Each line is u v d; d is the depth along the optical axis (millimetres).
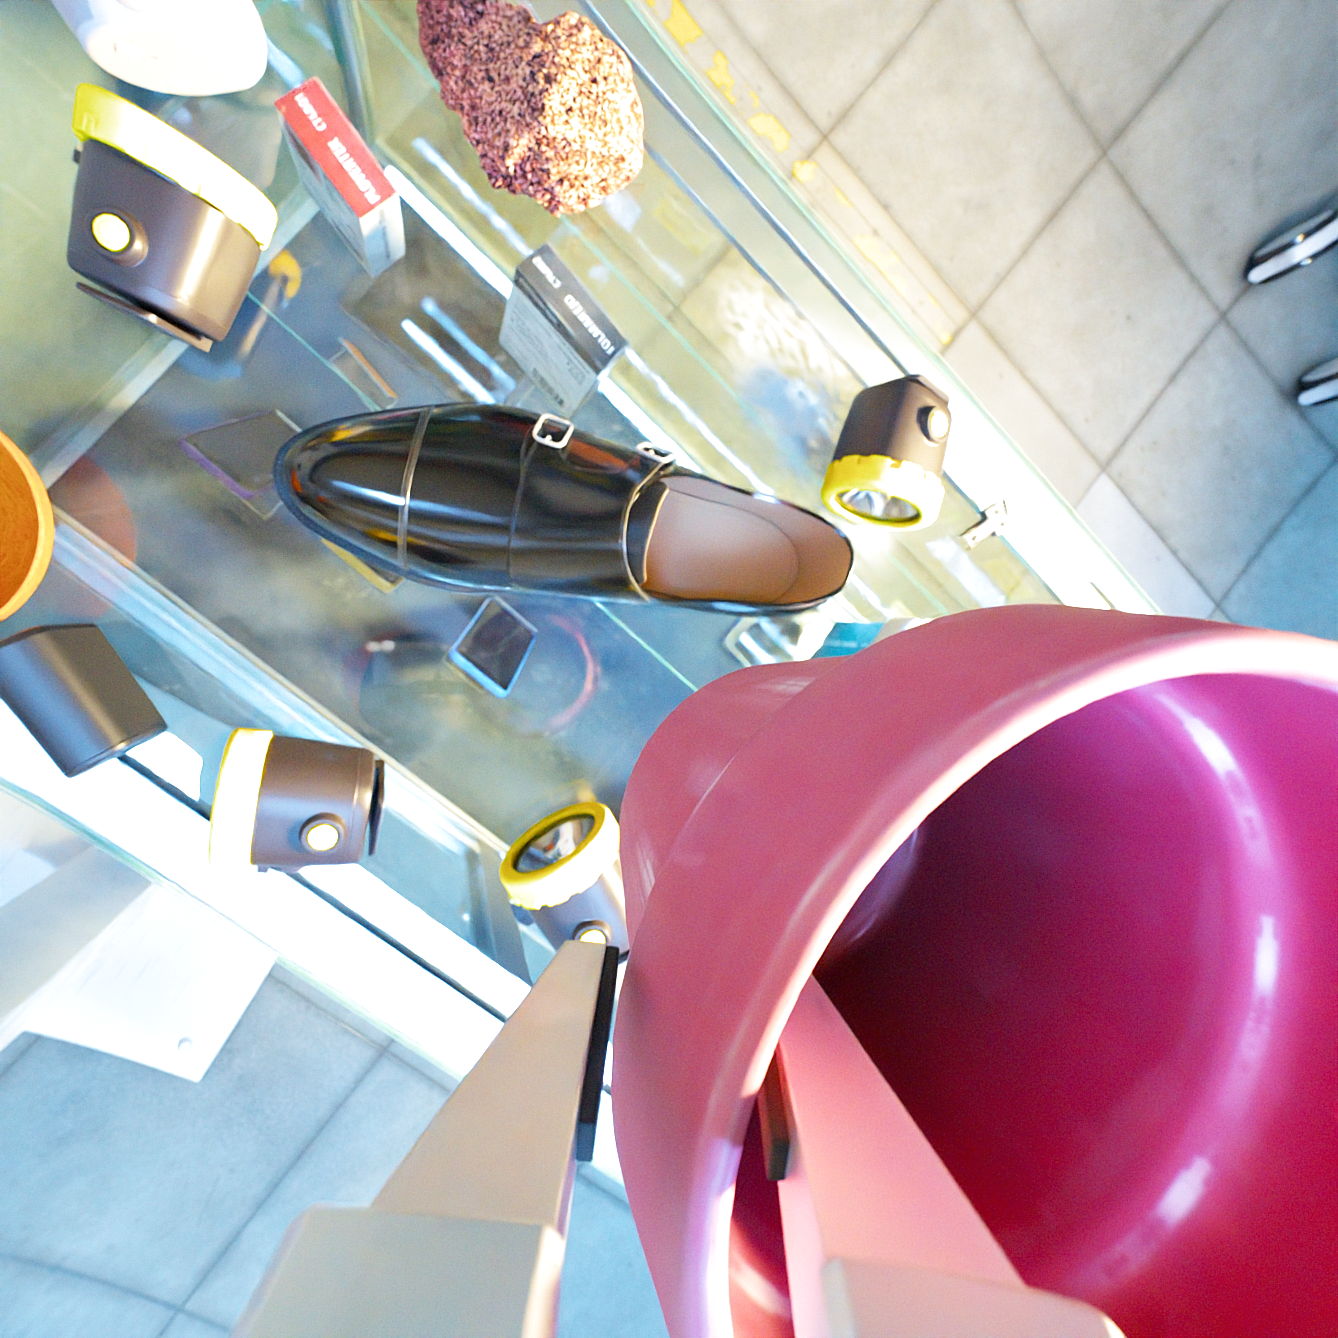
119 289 355
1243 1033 158
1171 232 1714
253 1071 1337
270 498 831
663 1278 96
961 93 1561
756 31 1444
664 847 144
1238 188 1744
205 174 348
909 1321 60
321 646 854
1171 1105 162
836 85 1491
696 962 97
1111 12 1629
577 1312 1522
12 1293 1283
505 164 410
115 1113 1289
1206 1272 153
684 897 106
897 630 505
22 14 511
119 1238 1308
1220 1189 157
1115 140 1660
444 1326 57
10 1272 1279
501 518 394
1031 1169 167
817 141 1489
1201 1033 161
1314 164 1780
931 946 214
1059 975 186
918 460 456
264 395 823
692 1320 89
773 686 162
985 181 1589
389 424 400
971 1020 196
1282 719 125
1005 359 1629
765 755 109
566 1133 78
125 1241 1310
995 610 120
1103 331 1689
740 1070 85
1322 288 1820
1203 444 1780
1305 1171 152
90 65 550
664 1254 94
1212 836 153
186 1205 1327
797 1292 76
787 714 114
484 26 398
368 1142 1395
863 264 1531
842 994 216
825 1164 76
